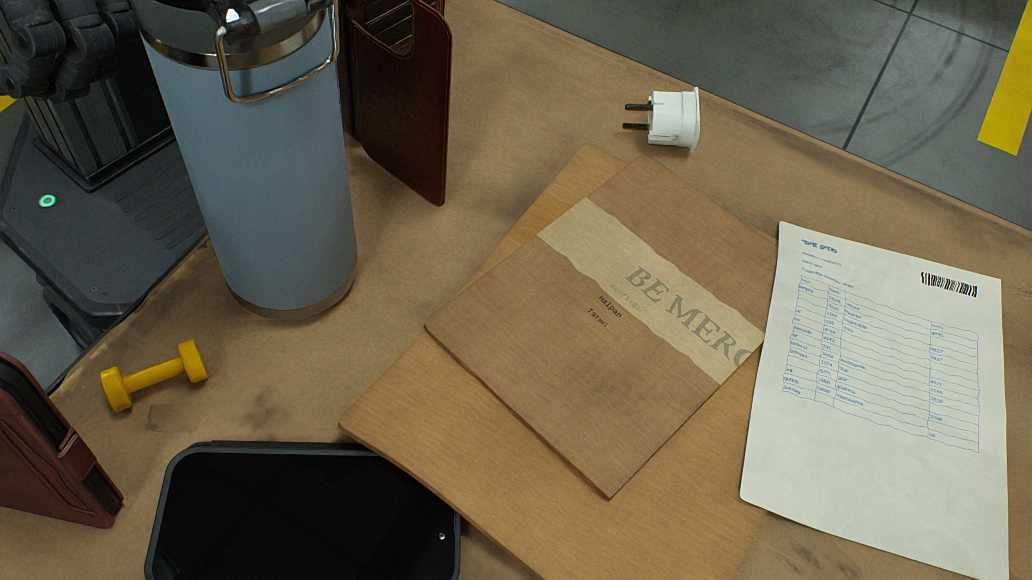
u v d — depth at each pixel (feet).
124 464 1.563
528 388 1.664
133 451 1.578
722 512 1.571
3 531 1.484
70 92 1.357
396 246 1.873
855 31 6.116
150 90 3.789
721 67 5.811
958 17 6.285
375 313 1.776
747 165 2.076
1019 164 5.499
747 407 1.693
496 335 1.716
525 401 1.647
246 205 1.429
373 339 1.742
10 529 1.486
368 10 1.734
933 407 1.735
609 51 2.267
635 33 5.941
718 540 1.545
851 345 1.789
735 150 2.101
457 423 1.595
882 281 1.897
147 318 1.732
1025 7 6.406
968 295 1.901
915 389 1.752
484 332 1.717
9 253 4.609
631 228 1.898
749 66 5.835
